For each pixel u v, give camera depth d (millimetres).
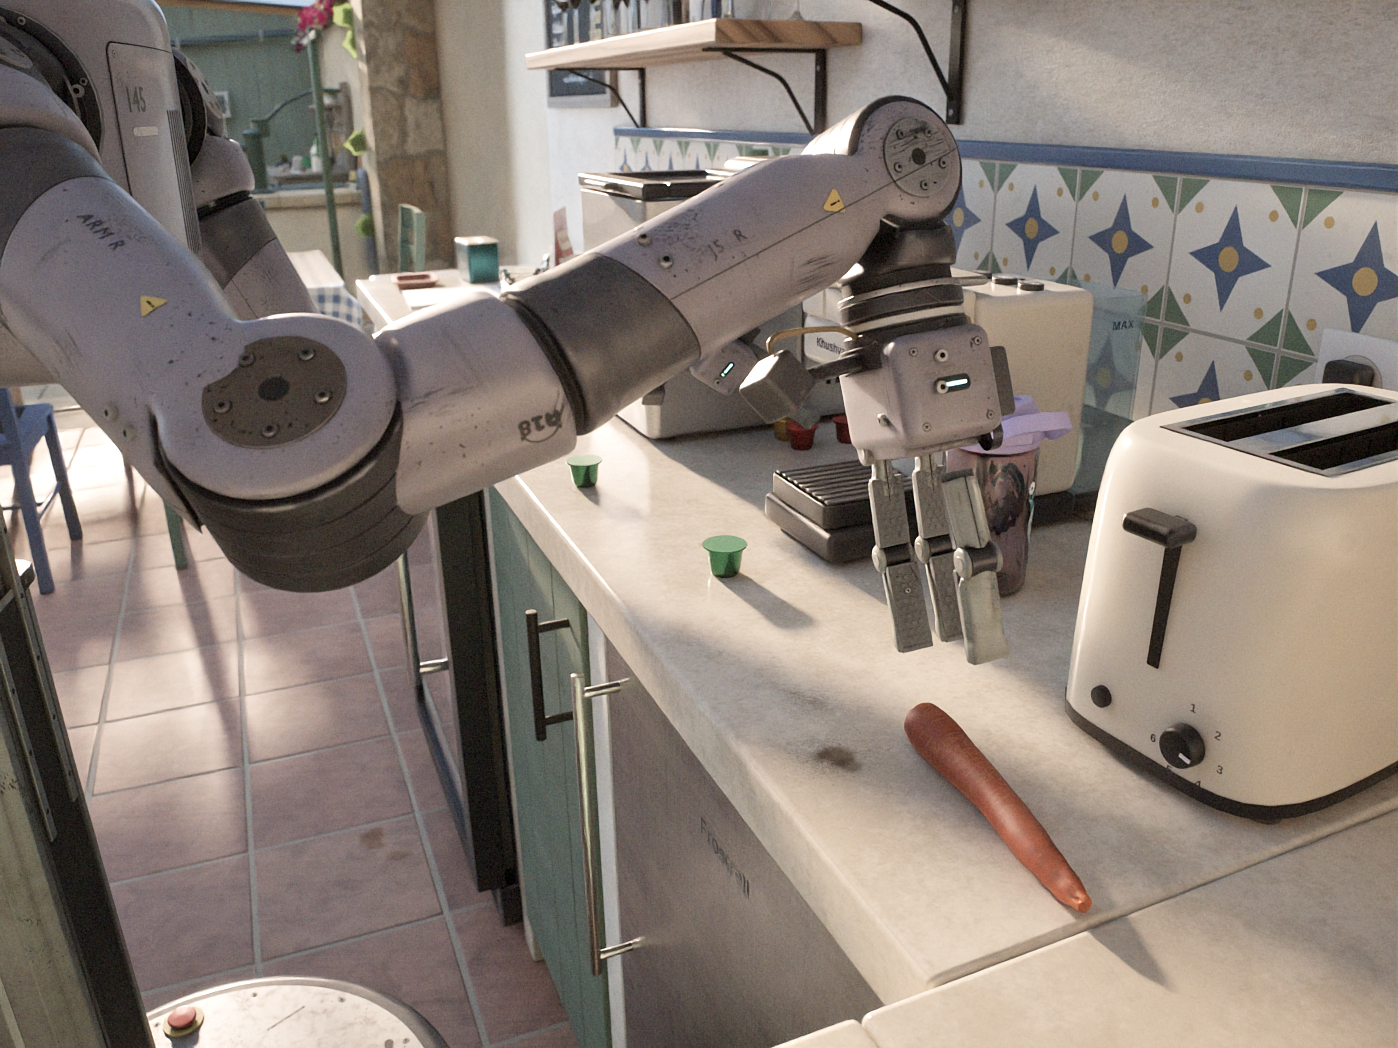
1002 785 573
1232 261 1016
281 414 400
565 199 3070
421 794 2150
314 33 5107
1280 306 975
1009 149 1278
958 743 606
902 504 584
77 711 2447
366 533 425
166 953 1733
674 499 1060
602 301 449
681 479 1116
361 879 1907
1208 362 1062
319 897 1862
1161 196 1083
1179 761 572
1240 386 1030
